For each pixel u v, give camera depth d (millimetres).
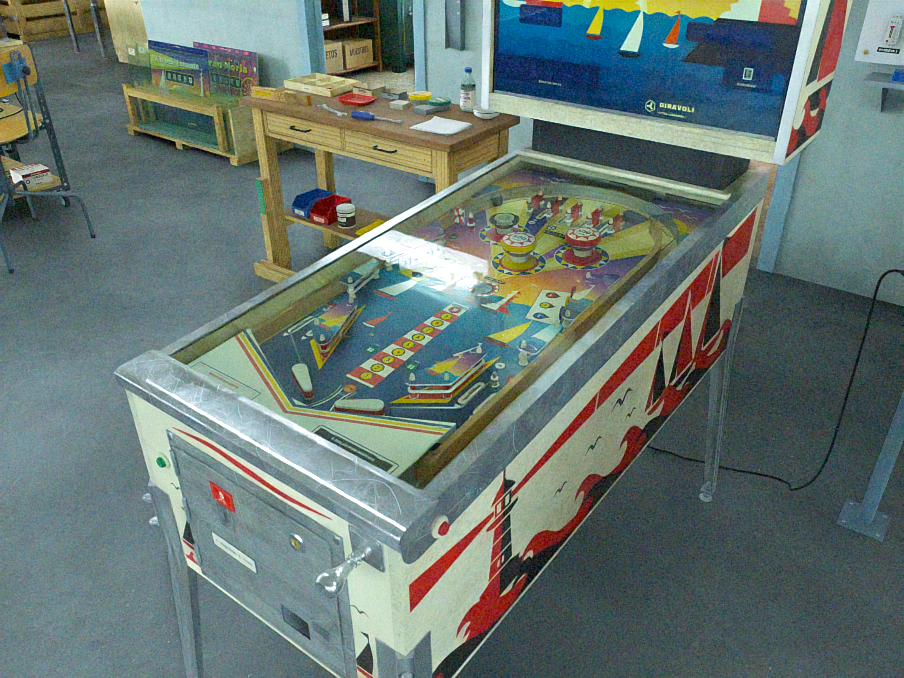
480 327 1350
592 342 1181
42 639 1850
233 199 4362
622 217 1633
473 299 1430
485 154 2855
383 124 2808
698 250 1473
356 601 1012
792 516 2191
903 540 2110
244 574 1188
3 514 2214
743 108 1495
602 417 1329
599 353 1214
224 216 4145
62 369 2864
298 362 1284
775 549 2085
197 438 1099
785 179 3314
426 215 1642
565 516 1335
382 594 961
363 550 918
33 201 4351
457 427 1129
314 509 975
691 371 1728
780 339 3023
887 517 2178
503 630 1865
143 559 2065
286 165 4870
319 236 3909
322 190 3518
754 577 2002
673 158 1649
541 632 1860
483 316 1379
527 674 1763
